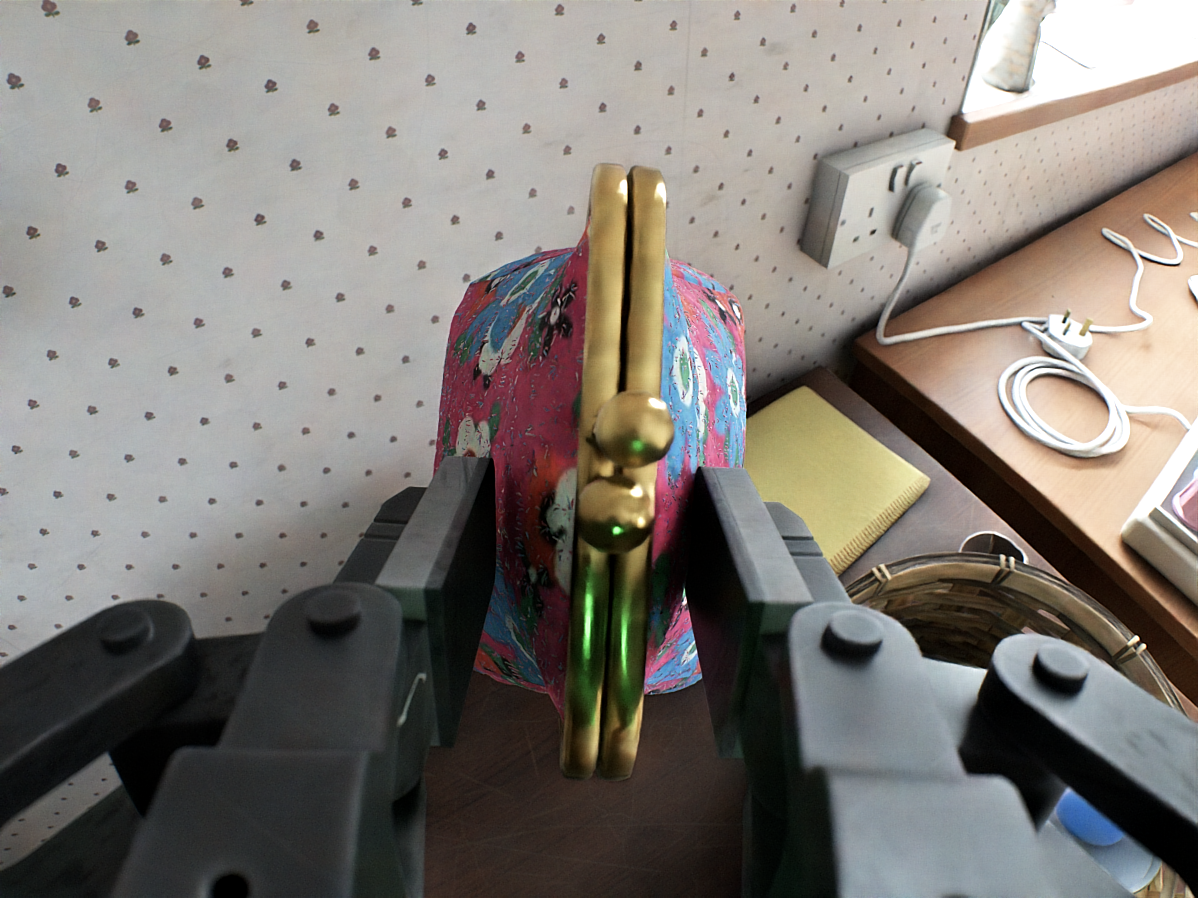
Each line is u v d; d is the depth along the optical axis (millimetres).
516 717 428
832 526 503
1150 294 702
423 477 465
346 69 260
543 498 87
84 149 216
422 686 62
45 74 190
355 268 329
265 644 51
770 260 521
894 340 638
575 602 74
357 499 442
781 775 56
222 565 409
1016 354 630
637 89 348
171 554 377
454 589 70
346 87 265
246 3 218
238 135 252
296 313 327
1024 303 686
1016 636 54
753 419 583
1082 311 677
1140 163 920
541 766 406
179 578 393
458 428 124
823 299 608
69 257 239
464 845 372
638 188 78
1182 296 701
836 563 482
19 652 346
